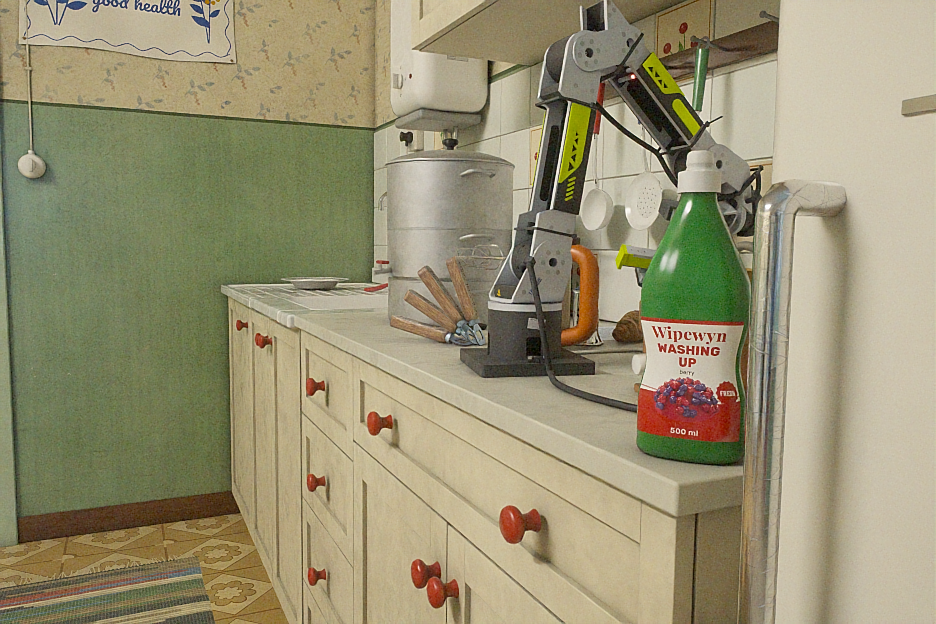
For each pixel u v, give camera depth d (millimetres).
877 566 348
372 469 1152
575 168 923
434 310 1172
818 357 374
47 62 2413
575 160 922
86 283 2515
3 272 2396
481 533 799
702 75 1166
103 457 2583
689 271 529
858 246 352
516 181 1853
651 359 552
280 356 1855
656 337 544
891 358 338
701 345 529
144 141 2552
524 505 726
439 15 1494
